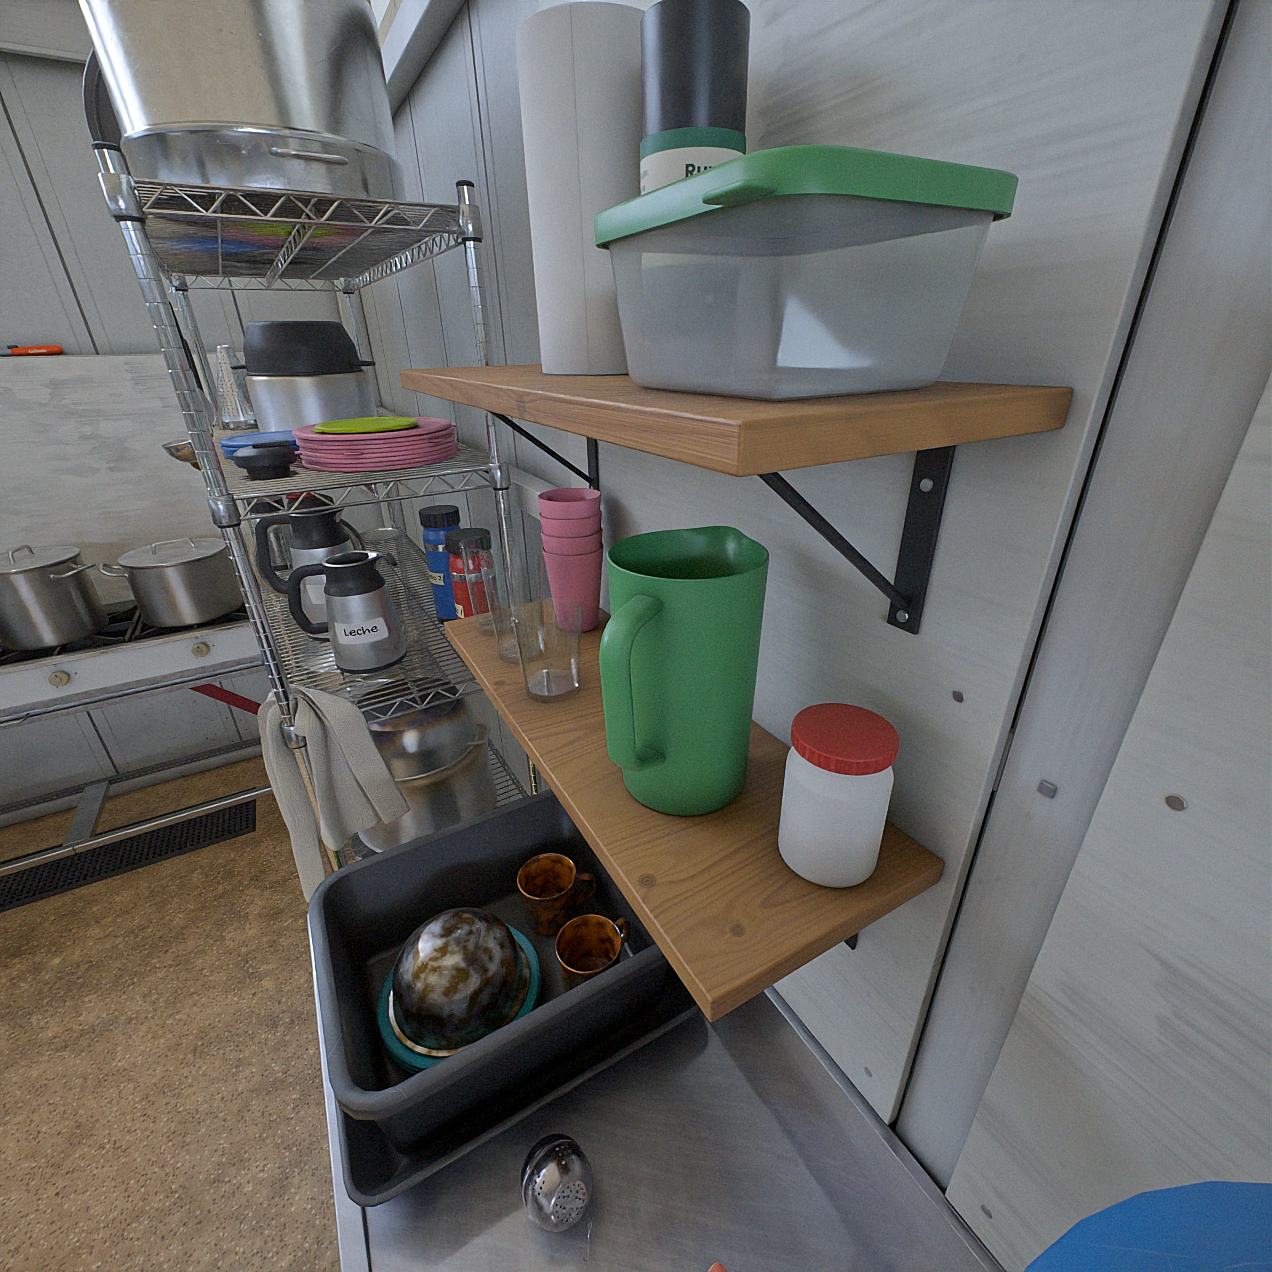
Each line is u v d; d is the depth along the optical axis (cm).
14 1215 134.1
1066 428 31.5
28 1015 174.0
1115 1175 39.1
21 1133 148.0
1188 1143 34.7
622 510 76.0
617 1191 62.9
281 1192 136.3
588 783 53.5
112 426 213.5
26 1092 156.0
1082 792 36.4
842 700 50.2
